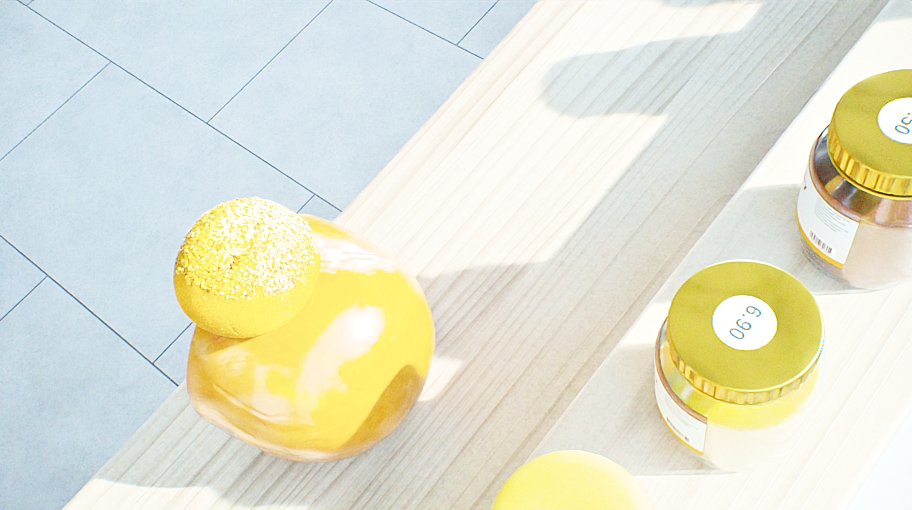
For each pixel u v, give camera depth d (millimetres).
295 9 1870
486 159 640
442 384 565
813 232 454
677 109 630
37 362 1573
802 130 522
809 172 436
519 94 662
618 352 479
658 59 654
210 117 1771
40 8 2015
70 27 1969
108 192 1727
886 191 400
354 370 471
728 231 500
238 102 1777
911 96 406
